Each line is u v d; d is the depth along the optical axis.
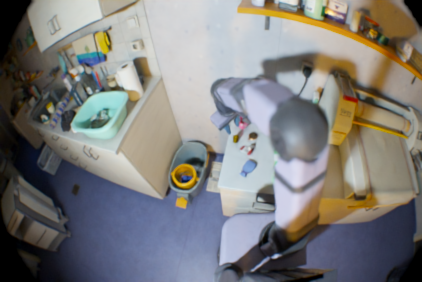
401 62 0.388
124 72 0.828
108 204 1.499
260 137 0.913
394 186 0.542
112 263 1.129
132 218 1.427
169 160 1.476
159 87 1.131
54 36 0.529
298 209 0.253
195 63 1.007
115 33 0.865
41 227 0.821
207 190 1.585
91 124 0.886
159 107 1.183
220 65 0.987
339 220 1.080
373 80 0.721
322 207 0.860
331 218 1.042
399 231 0.949
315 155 0.207
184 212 1.470
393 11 0.323
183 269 1.158
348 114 0.697
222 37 0.837
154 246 1.276
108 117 0.929
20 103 1.435
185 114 1.402
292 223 0.273
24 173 1.672
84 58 0.961
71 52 0.996
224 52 0.911
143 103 0.981
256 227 0.499
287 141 0.209
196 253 1.247
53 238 0.972
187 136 1.641
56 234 1.009
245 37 0.810
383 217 1.143
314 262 1.084
